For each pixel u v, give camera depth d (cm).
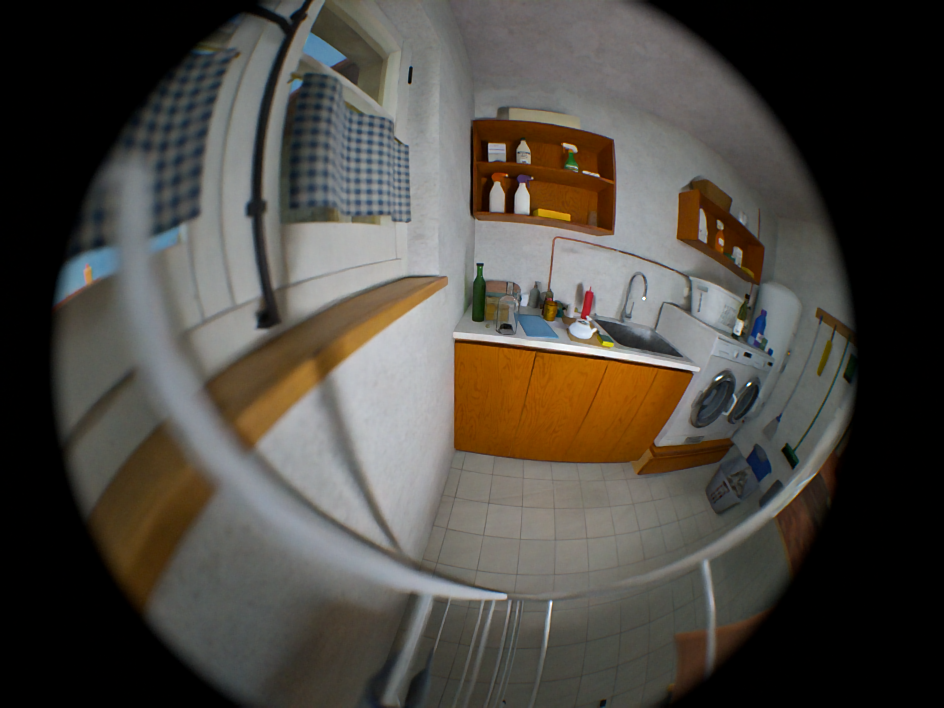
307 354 17.8
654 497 82.1
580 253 107.3
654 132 40.3
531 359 87.3
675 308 85.1
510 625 42.4
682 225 66.0
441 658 28.5
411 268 60.3
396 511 44.4
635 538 64.4
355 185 25.6
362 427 30.1
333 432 23.3
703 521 46.9
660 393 76.9
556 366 86.0
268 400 12.3
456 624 45.0
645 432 90.3
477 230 116.8
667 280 93.1
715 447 71.1
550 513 93.9
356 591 23.0
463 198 76.7
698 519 50.7
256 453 12.2
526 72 43.1
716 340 51.3
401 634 38.4
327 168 16.1
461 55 28.9
